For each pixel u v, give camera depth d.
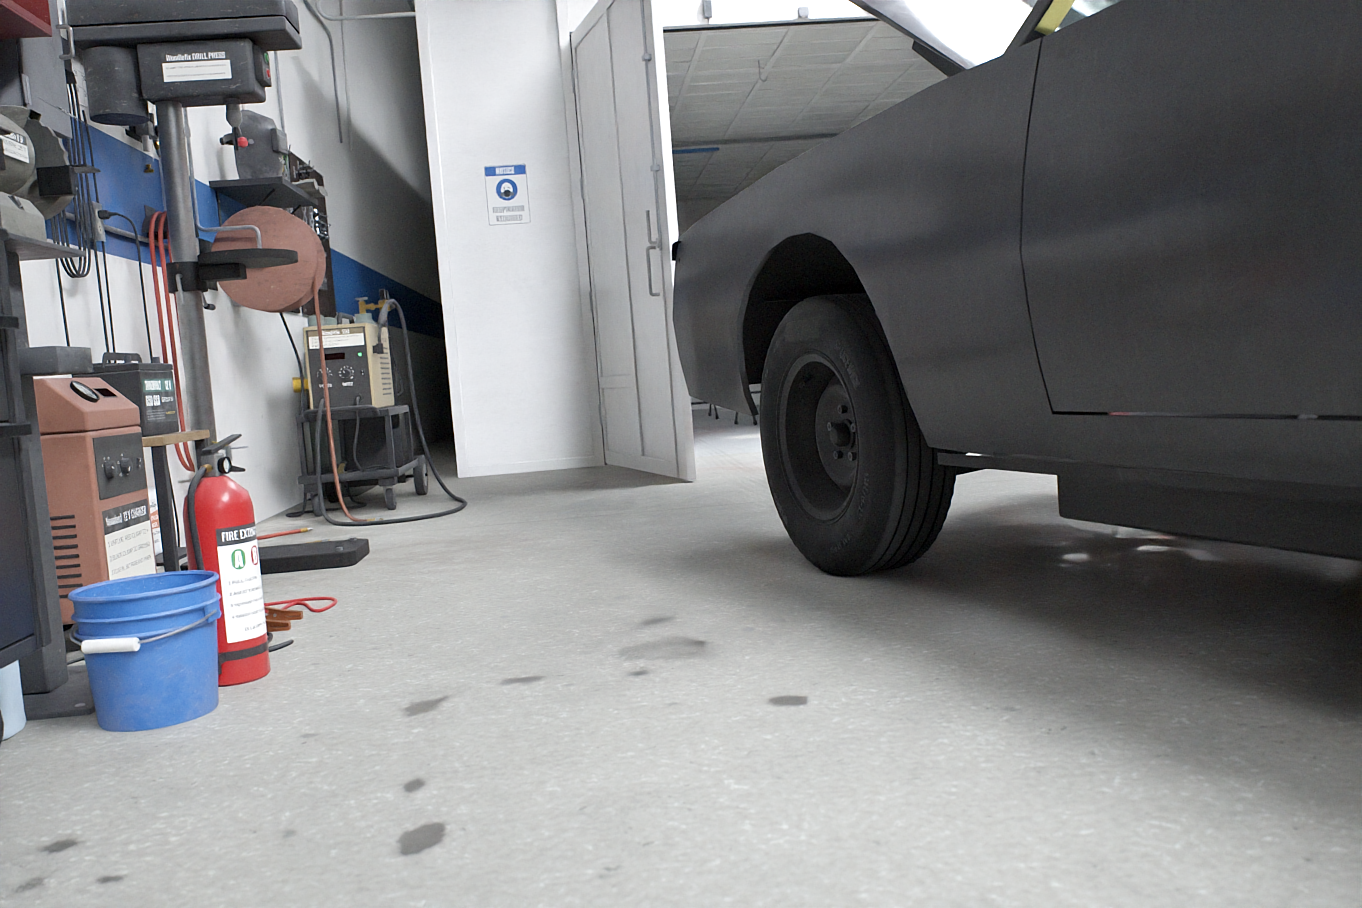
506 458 6.678
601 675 2.061
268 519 5.147
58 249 2.222
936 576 2.716
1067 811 1.315
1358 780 1.339
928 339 2.261
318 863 1.331
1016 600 2.401
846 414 2.839
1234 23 1.533
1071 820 1.290
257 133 4.788
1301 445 1.527
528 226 6.598
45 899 1.291
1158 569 2.601
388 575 3.347
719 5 6.557
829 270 3.123
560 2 6.484
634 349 5.924
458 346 6.612
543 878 1.245
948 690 1.811
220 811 1.525
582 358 6.674
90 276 3.509
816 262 3.072
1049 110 1.887
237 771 1.684
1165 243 1.638
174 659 1.944
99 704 1.948
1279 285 1.473
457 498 5.293
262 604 2.244
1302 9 1.431
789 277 3.098
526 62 6.535
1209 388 1.633
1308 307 1.440
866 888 1.164
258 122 4.799
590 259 6.540
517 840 1.353
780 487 3.002
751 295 3.103
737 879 1.207
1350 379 1.418
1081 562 2.749
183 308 3.580
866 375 2.539
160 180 4.190
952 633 2.167
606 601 2.722
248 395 5.075
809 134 10.300
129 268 3.825
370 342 5.058
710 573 2.981
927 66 8.157
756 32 6.982
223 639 2.179
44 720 2.048
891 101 9.159
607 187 6.118
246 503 2.211
